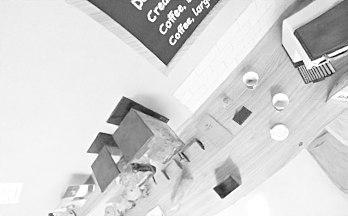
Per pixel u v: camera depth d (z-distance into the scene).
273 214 1.251
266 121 0.724
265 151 0.725
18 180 0.701
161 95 0.712
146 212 1.252
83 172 0.916
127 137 0.561
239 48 0.666
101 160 0.663
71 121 0.595
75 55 0.416
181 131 1.054
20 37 0.314
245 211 1.440
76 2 0.295
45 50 0.368
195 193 0.986
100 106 0.605
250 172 0.773
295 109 0.616
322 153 0.760
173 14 0.418
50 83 0.445
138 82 0.596
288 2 0.511
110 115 0.658
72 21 0.343
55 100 0.496
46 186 0.849
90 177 0.968
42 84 0.435
